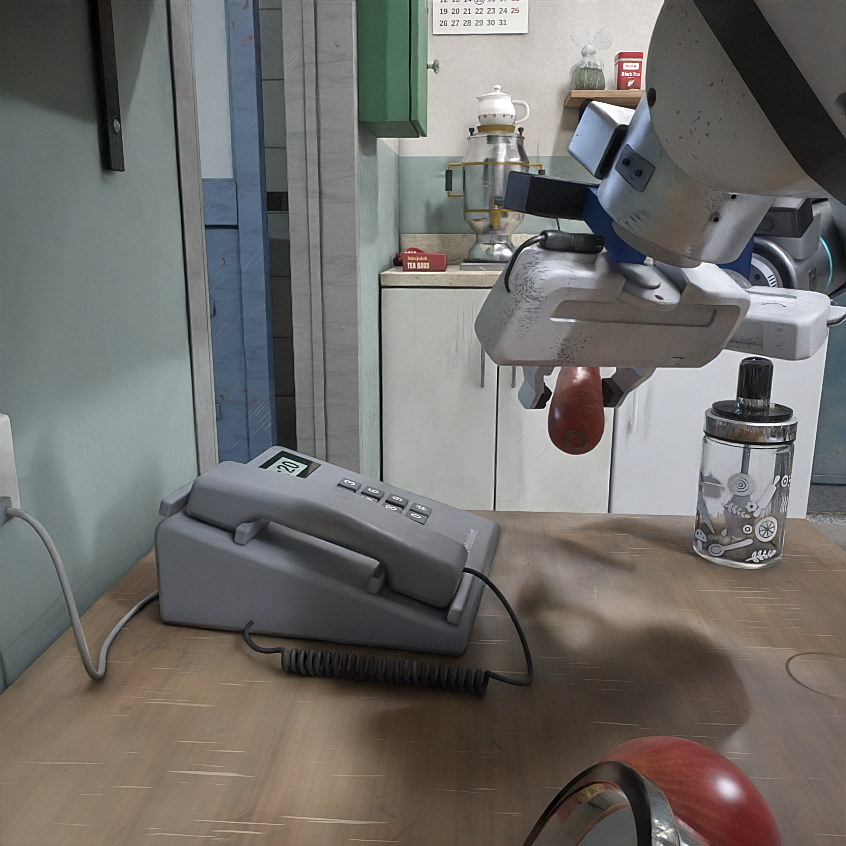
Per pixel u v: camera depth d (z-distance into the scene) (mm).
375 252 2066
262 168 1710
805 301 644
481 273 2125
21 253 458
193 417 745
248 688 444
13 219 449
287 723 413
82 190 527
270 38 1826
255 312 1771
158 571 505
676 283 543
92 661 472
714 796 259
